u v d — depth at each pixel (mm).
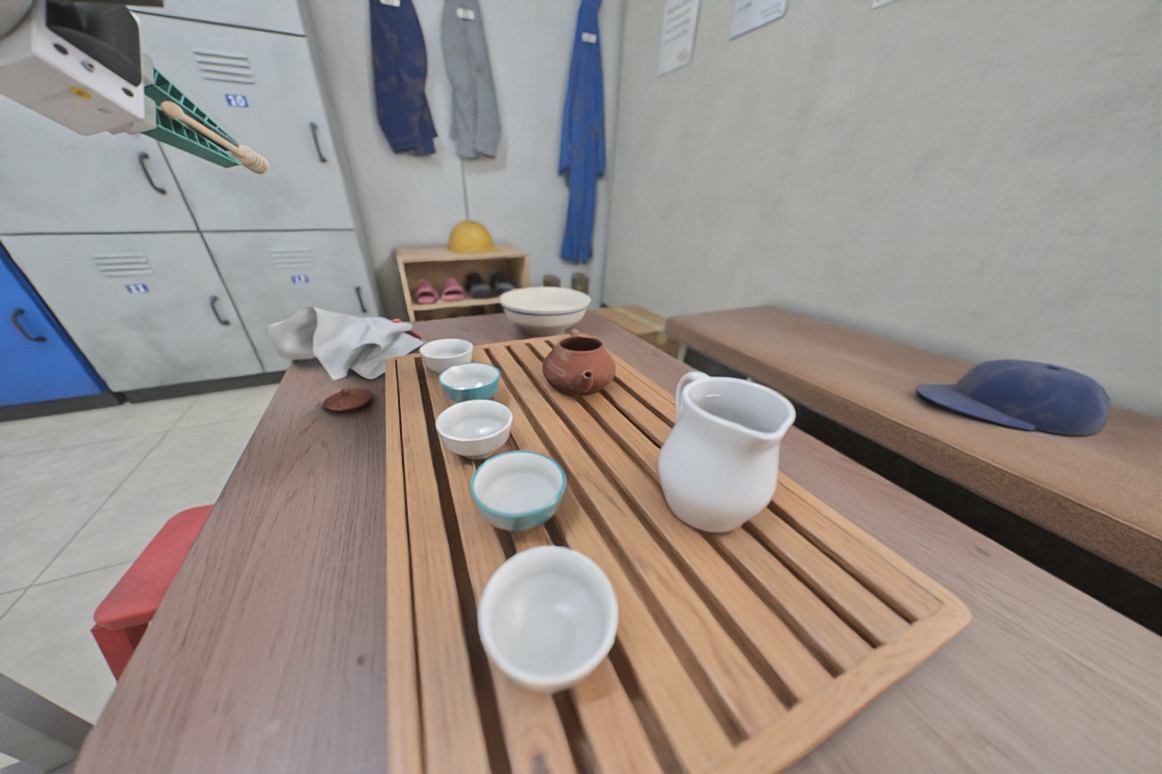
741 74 1234
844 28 953
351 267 1389
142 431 1210
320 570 267
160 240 1150
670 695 165
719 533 244
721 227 1428
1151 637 235
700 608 200
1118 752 186
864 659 179
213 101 1054
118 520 886
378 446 398
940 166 839
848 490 350
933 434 590
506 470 267
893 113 896
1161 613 683
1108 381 688
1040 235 728
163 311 1237
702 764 145
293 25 1043
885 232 956
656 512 260
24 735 386
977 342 838
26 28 214
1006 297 785
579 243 2099
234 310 1312
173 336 1280
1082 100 657
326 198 1260
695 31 1366
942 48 801
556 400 399
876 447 1073
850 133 984
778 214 1209
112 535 848
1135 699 206
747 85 1222
